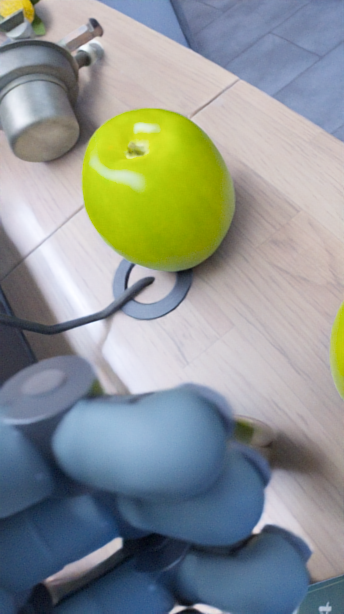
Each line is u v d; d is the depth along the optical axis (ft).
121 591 0.244
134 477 0.174
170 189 0.693
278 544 0.231
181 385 0.209
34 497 0.199
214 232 0.788
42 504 0.233
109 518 0.241
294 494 0.706
